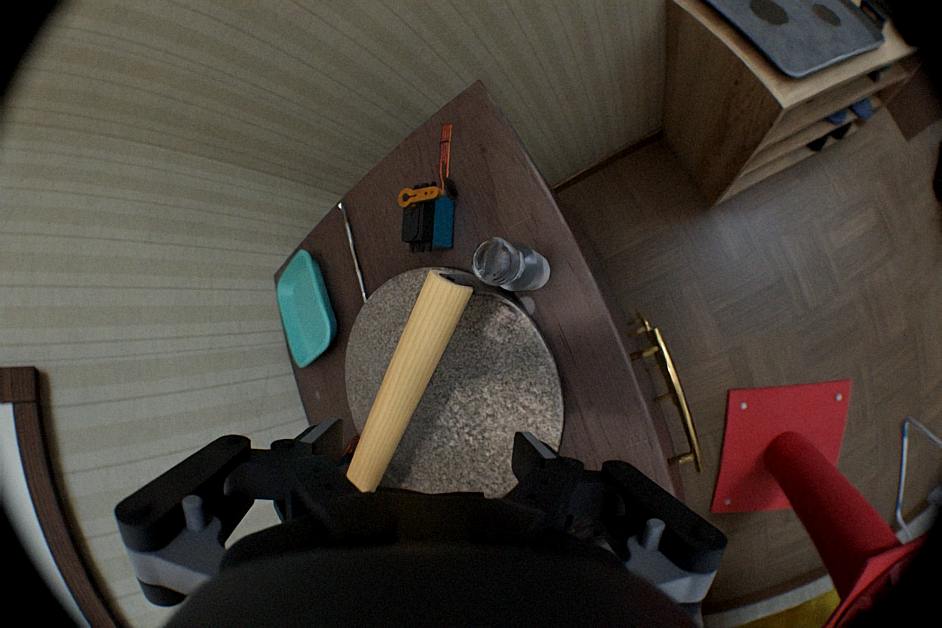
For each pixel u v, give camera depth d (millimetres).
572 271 189
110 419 160
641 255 845
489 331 209
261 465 75
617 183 875
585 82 514
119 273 212
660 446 160
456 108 235
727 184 550
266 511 257
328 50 301
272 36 244
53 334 126
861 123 366
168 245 277
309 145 446
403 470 250
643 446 163
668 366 257
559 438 183
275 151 421
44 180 120
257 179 436
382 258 277
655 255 823
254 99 315
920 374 291
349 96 389
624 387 172
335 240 317
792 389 585
